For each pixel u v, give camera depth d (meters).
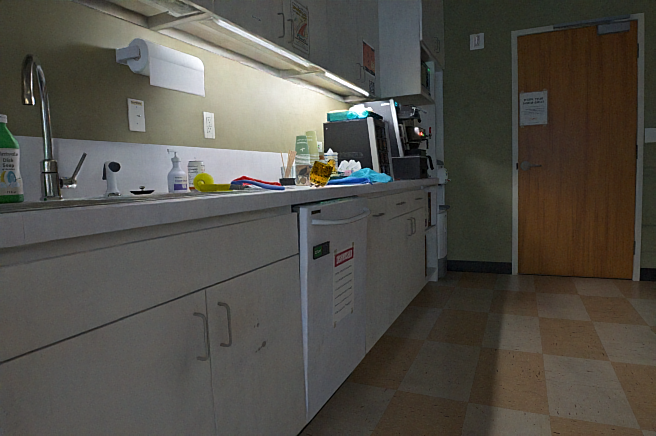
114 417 0.745
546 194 3.683
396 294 2.458
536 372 1.956
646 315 2.626
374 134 2.572
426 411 1.676
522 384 1.852
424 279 3.173
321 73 2.388
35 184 1.188
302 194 1.356
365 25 2.890
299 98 2.672
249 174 2.151
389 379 1.958
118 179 1.444
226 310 1.038
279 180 2.277
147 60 1.413
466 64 3.852
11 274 0.590
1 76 1.118
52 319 0.644
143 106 1.556
